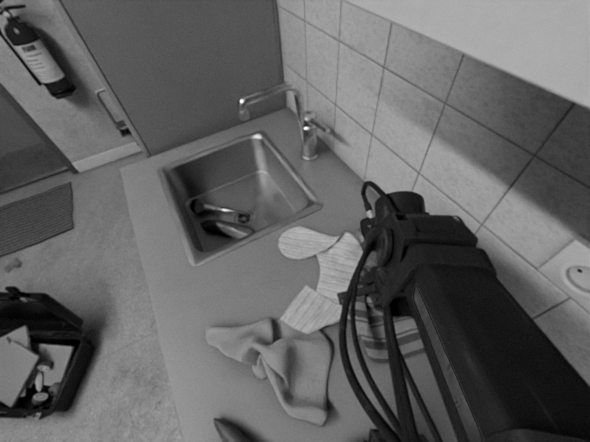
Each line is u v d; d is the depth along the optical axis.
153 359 1.407
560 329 0.442
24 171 2.199
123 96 0.788
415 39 0.455
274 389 0.499
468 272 0.202
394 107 0.559
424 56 0.454
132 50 0.727
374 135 0.652
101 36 0.681
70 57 1.810
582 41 0.068
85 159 2.261
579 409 0.118
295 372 0.504
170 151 0.925
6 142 2.022
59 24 1.686
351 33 0.579
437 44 0.426
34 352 1.387
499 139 0.403
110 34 0.686
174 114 0.886
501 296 0.179
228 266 0.653
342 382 0.497
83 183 2.234
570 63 0.072
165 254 0.686
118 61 0.729
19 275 1.765
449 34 0.096
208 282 0.633
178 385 0.514
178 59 0.788
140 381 1.352
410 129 0.546
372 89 0.593
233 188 1.007
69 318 1.295
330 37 0.645
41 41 1.609
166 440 1.207
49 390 1.295
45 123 1.988
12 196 2.207
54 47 1.744
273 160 0.910
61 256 1.827
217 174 0.973
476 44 0.089
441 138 0.491
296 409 0.452
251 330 0.535
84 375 1.387
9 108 1.902
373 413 0.192
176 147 0.965
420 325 0.205
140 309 1.569
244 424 0.472
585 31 0.067
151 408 1.282
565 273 0.388
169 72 0.800
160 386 1.333
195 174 0.932
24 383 1.290
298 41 0.775
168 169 0.869
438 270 0.205
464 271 0.203
